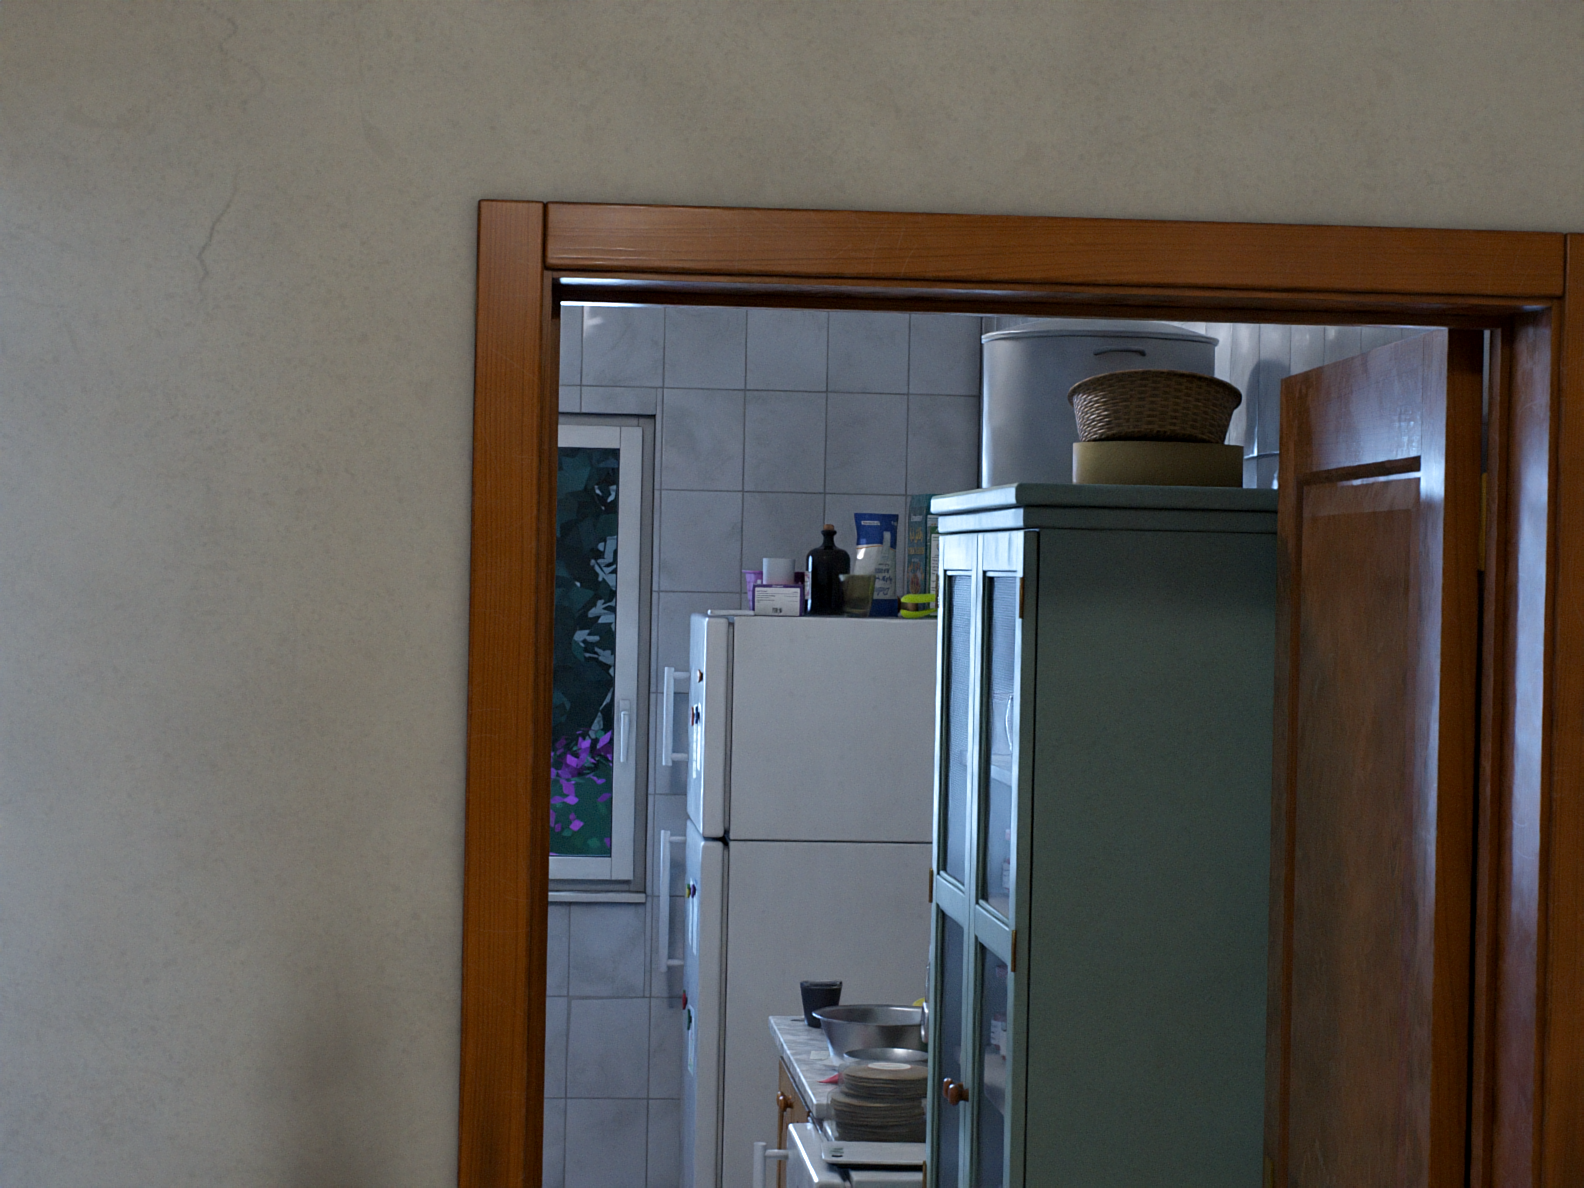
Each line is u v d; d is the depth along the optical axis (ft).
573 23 9.880
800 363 26.236
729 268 9.881
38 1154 9.780
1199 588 14.183
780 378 26.223
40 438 9.761
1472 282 10.068
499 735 9.837
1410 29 10.090
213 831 9.814
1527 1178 10.194
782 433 26.229
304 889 9.837
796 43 9.936
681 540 26.171
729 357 26.188
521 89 9.869
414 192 9.845
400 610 9.853
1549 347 10.149
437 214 9.852
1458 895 10.844
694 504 26.176
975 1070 15.360
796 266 9.897
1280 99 10.059
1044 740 14.133
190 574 9.801
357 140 9.830
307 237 9.821
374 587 9.846
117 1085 9.797
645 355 26.134
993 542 15.024
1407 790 11.356
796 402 26.236
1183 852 14.188
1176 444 14.662
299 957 9.838
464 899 9.836
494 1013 9.843
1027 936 14.135
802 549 26.251
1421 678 11.109
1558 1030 10.111
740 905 23.733
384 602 9.849
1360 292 10.085
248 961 9.825
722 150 9.920
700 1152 23.725
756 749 23.733
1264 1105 13.934
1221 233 10.003
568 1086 26.135
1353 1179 12.103
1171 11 10.029
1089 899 14.156
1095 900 14.158
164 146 9.784
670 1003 26.196
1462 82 10.105
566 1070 26.137
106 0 9.766
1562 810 10.106
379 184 9.837
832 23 9.944
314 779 9.837
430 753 9.864
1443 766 10.839
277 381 9.817
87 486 9.774
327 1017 9.846
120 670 9.787
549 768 10.313
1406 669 11.390
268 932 9.830
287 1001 9.836
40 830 9.772
